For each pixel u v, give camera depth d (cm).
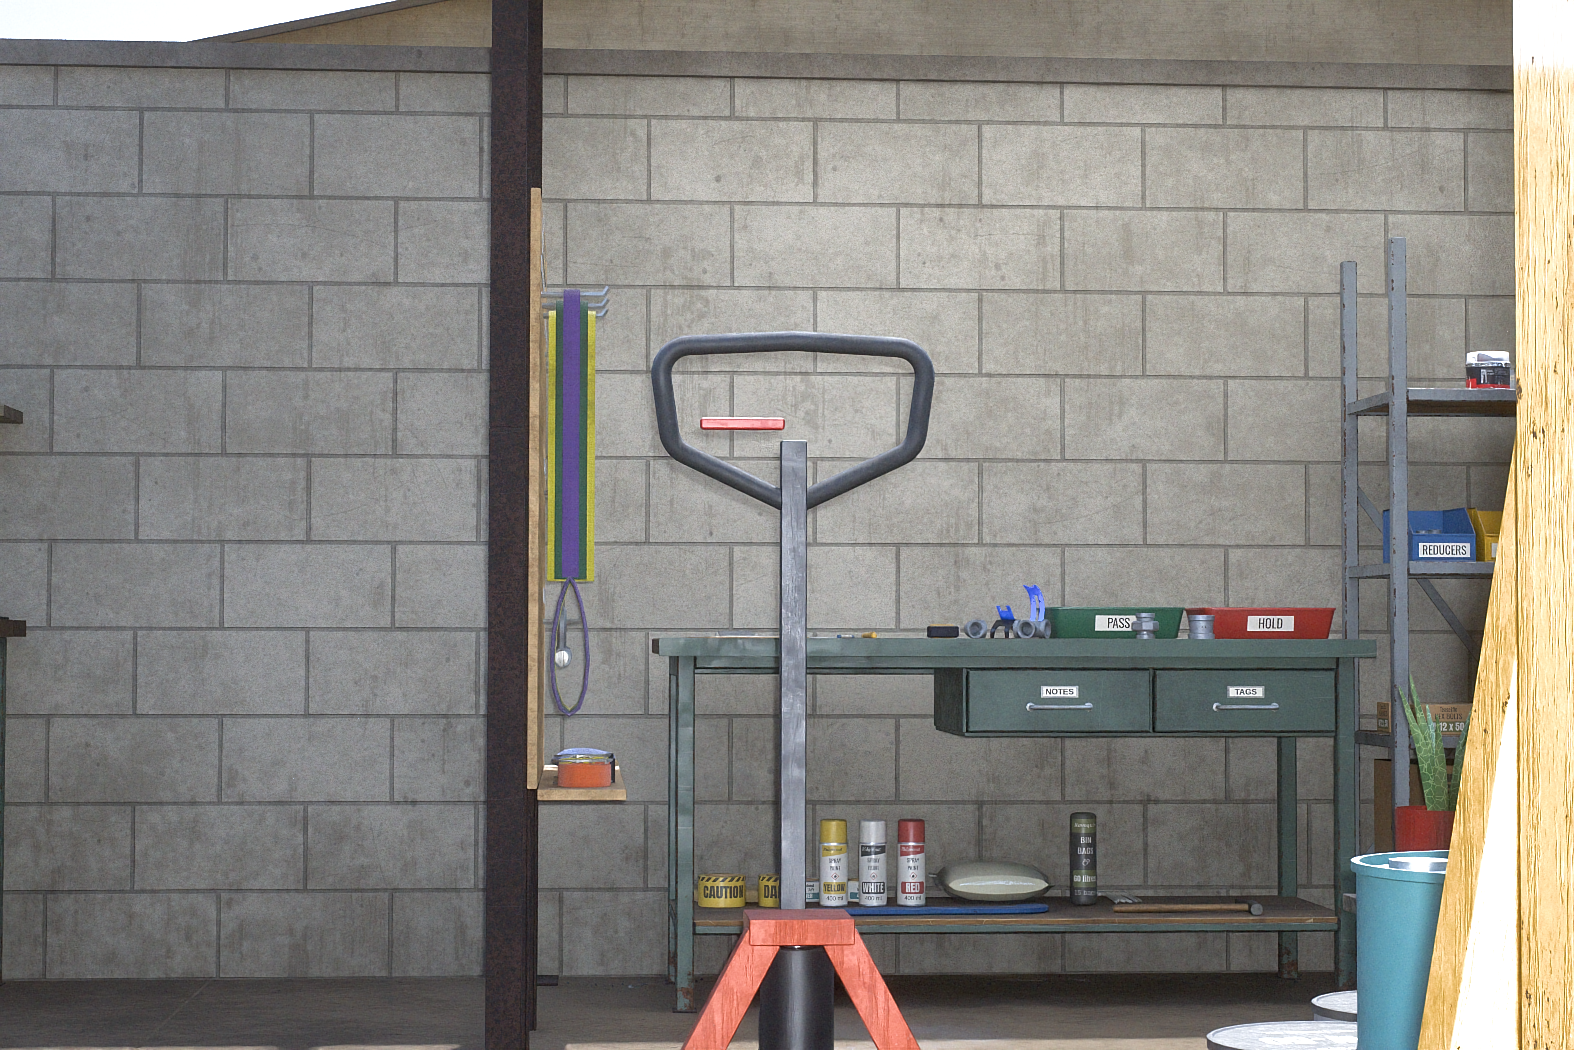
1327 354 706.0
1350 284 694.4
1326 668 634.2
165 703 680.6
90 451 681.8
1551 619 124.6
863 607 694.4
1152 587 700.1
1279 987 667.6
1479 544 659.9
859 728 693.1
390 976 681.9
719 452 693.4
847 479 392.9
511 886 478.5
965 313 699.5
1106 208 703.3
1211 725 631.0
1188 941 697.0
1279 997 648.7
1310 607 702.9
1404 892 275.1
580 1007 628.2
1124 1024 602.1
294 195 688.2
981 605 696.7
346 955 681.4
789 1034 377.2
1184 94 706.0
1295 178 707.3
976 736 629.5
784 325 695.9
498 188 483.3
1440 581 705.7
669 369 392.1
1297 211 707.0
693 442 693.0
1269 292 705.5
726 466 392.0
